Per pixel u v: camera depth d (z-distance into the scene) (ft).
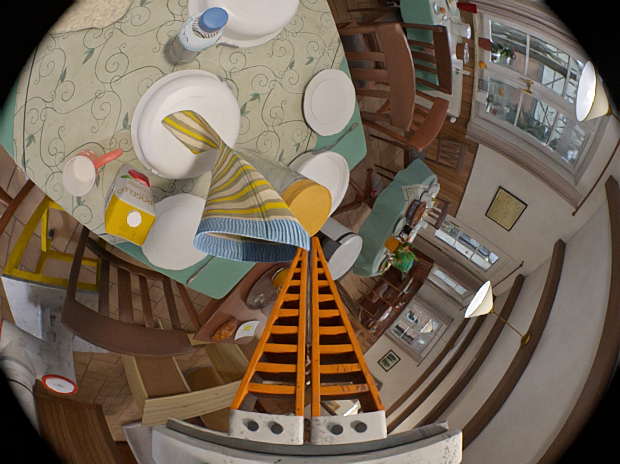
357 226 9.265
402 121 2.107
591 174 1.734
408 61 1.455
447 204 7.419
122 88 0.687
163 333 1.546
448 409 5.503
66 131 0.530
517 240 6.228
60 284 0.921
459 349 9.333
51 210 1.638
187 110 0.863
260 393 0.237
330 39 1.355
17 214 0.960
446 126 5.902
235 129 1.167
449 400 5.818
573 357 1.315
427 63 2.699
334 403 24.140
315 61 1.440
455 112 4.825
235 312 2.878
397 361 15.195
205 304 5.565
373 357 16.119
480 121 4.812
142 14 0.428
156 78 0.809
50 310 0.785
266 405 11.841
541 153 3.481
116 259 1.585
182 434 0.165
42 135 0.383
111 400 4.038
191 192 1.453
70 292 0.815
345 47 2.363
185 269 1.765
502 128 4.401
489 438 2.143
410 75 1.592
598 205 1.797
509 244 6.799
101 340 0.895
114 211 0.631
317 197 1.159
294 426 0.187
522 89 2.672
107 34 0.362
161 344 1.438
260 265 2.717
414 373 14.204
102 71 0.512
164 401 2.668
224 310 2.690
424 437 0.170
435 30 1.600
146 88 0.804
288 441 0.170
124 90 0.705
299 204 1.094
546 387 1.652
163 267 1.510
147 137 0.825
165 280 2.076
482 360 6.086
